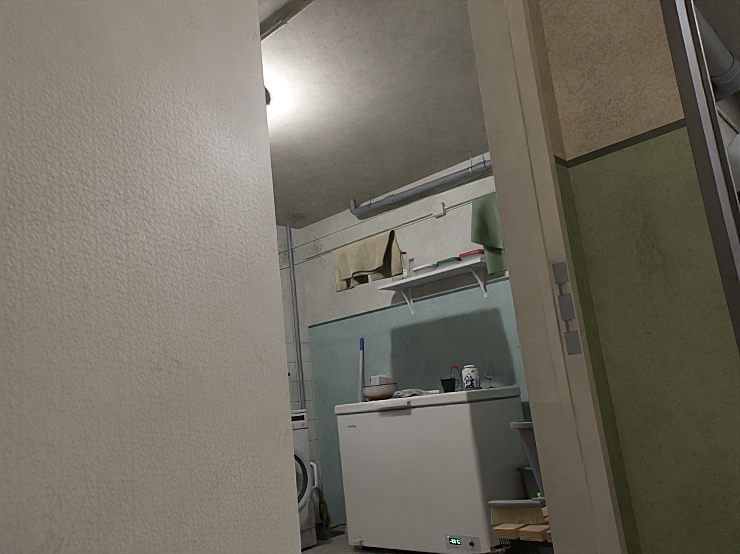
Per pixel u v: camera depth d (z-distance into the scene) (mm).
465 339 3983
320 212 4822
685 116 1339
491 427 3270
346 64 2793
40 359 438
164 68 596
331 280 4885
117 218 516
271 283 664
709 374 1276
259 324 635
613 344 1410
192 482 526
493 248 2988
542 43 1570
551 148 1471
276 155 3680
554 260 1417
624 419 1382
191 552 512
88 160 504
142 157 551
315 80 2898
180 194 580
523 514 1784
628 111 1430
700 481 1273
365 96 3097
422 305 4243
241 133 672
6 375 417
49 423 435
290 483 627
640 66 1421
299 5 2361
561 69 1553
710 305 1284
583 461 1334
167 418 517
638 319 1377
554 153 1478
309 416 4833
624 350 1393
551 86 1554
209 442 550
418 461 3354
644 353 1364
